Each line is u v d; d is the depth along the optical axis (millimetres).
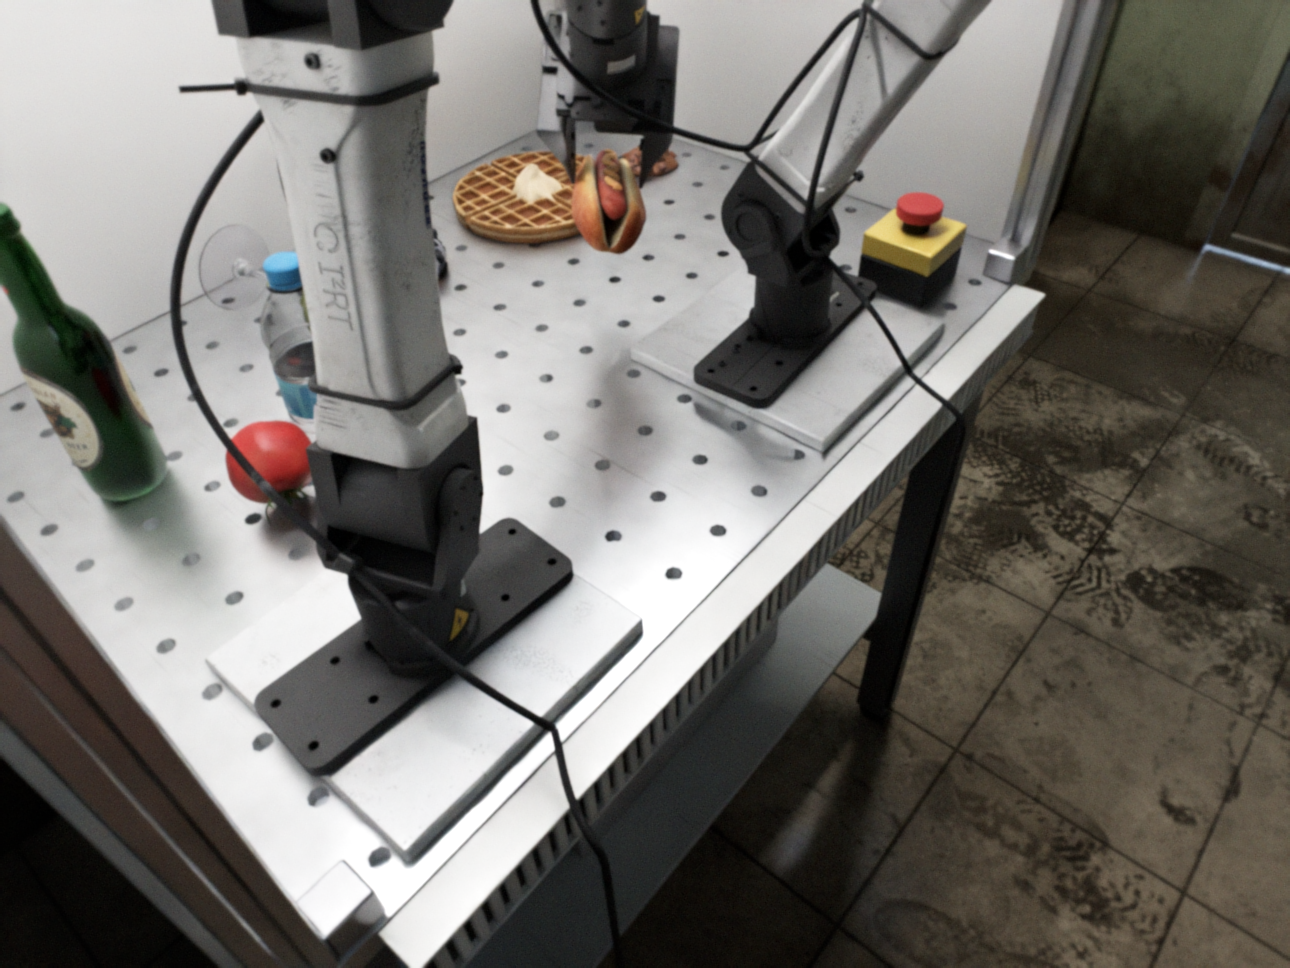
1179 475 1788
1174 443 1852
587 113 694
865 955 1190
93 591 630
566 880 1037
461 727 532
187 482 704
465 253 930
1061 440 1869
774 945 1202
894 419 735
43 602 249
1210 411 1917
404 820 493
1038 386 1992
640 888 1028
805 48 926
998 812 1320
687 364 768
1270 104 2096
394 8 344
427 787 506
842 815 1324
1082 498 1752
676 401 754
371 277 410
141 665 585
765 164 666
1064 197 2501
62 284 788
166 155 808
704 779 1118
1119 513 1722
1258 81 2070
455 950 487
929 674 1486
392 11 346
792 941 1205
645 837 1069
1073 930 1203
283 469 635
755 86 989
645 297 864
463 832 500
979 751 1388
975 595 1597
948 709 1440
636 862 1049
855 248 914
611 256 918
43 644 256
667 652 583
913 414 738
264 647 576
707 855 1289
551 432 735
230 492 695
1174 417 1908
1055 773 1359
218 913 364
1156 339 2098
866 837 1300
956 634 1540
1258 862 1258
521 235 933
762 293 745
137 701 288
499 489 688
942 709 1441
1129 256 2348
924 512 1104
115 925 1246
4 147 712
